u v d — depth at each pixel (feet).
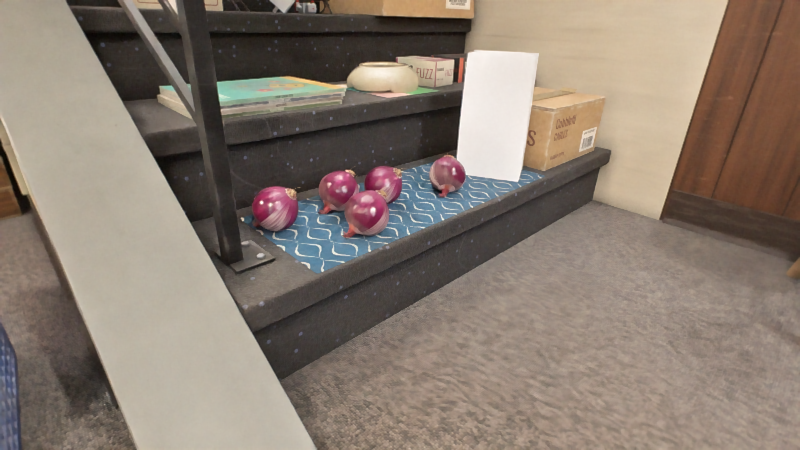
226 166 1.936
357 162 3.351
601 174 4.448
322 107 2.907
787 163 3.372
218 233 2.081
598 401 2.151
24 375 2.207
